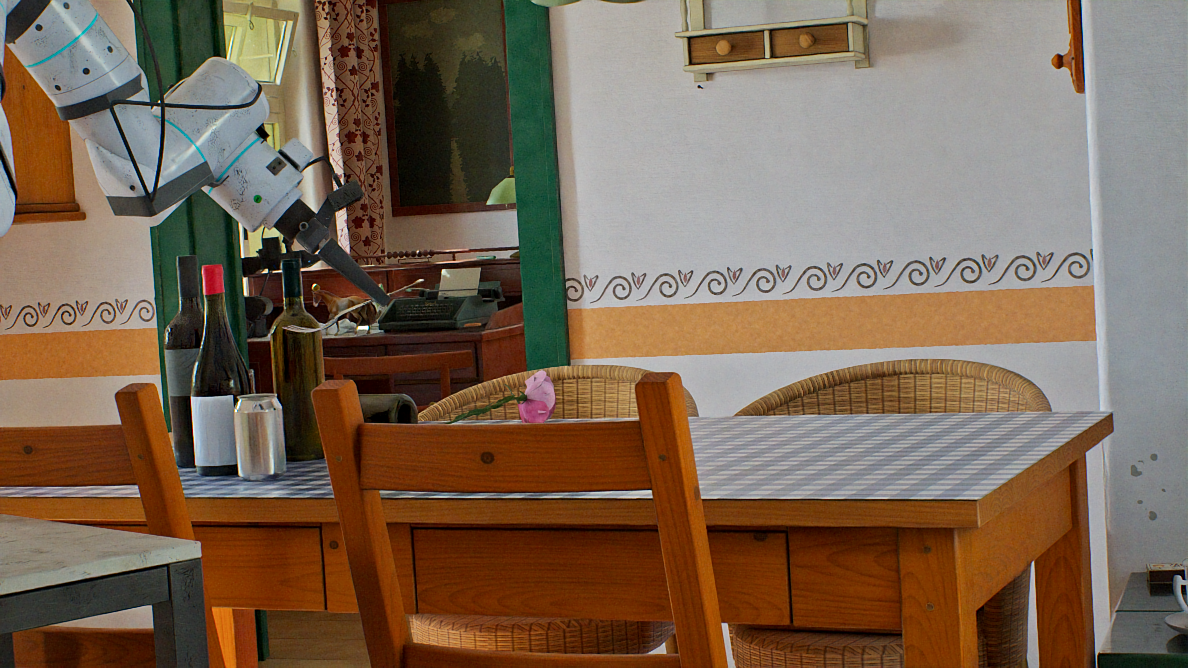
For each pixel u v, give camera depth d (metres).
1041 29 4.279
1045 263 4.313
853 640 3.032
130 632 2.253
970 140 4.346
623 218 4.621
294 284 2.927
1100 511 4.315
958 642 2.237
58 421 5.169
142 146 2.313
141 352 5.070
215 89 2.381
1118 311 3.454
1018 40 4.296
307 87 8.024
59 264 5.132
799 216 4.484
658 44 4.561
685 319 4.589
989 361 4.369
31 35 2.231
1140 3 3.403
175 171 2.340
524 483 1.919
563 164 4.659
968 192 4.356
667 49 4.555
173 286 5.000
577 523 2.382
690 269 4.577
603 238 4.641
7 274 5.186
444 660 2.051
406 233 8.578
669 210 4.583
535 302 4.684
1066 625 2.890
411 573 2.533
